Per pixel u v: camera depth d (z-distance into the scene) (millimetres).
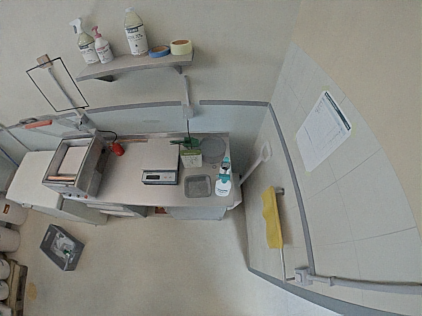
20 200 933
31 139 1180
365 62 272
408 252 165
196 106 1035
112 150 1218
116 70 594
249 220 1563
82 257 1445
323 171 503
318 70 478
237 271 1482
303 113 621
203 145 1185
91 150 941
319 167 527
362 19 233
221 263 1531
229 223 1772
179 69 778
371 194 293
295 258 639
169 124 1177
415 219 167
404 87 185
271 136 1010
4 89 624
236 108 1054
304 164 630
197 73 821
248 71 808
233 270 1489
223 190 930
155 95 938
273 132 974
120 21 527
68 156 976
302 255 586
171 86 888
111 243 1584
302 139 641
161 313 1212
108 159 1169
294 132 708
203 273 1471
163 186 1059
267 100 986
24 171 1102
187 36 635
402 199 205
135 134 1231
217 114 1102
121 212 1367
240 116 1120
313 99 538
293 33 588
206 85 893
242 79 856
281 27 579
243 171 1887
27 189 1000
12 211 1342
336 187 432
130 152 1207
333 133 443
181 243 1641
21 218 1491
